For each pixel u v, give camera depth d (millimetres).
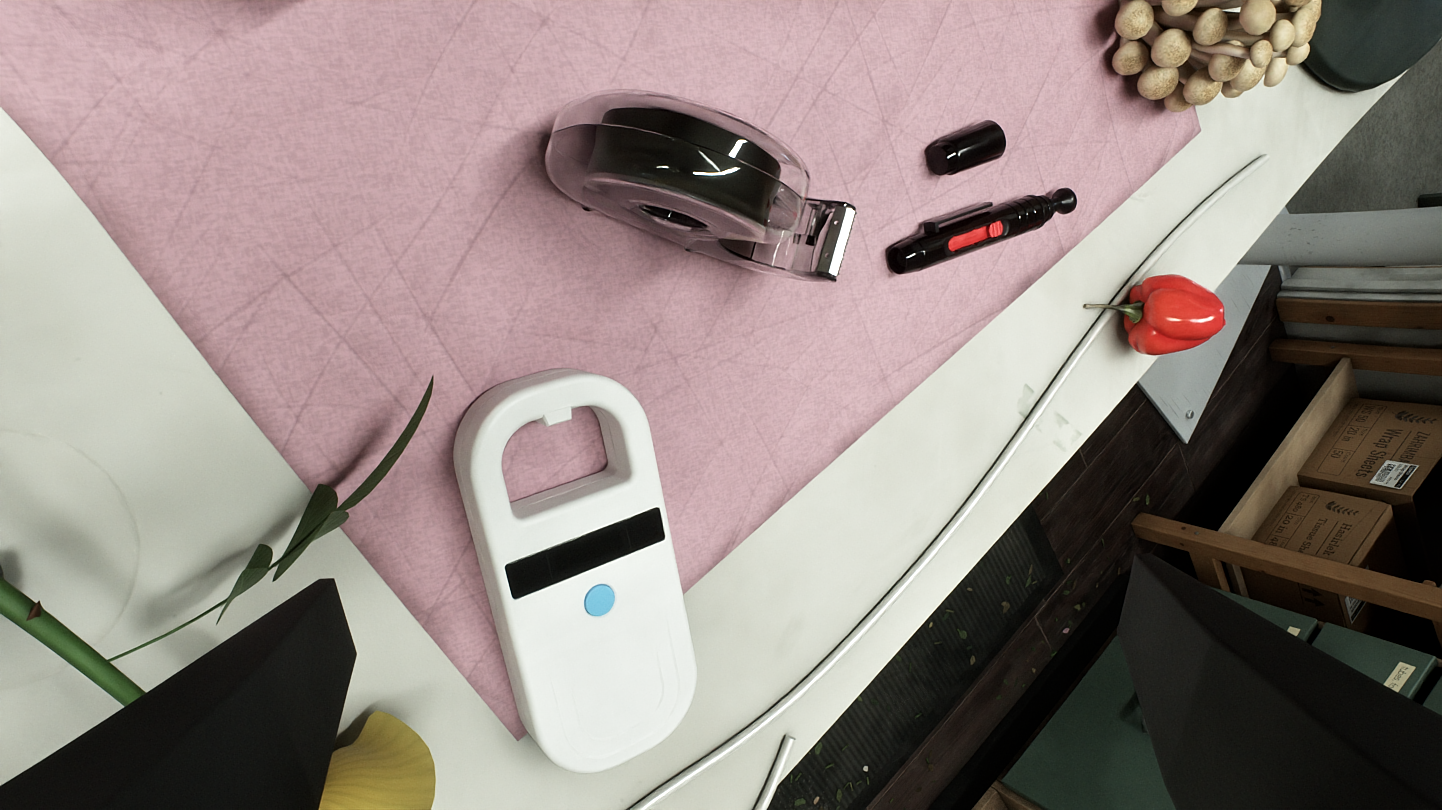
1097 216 424
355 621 273
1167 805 1450
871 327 362
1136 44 398
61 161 220
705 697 344
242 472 252
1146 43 412
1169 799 1456
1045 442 427
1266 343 2165
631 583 295
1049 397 417
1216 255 481
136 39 225
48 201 220
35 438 225
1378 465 1850
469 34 267
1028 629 1828
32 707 232
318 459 261
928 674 1687
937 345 382
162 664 247
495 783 304
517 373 289
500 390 276
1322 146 526
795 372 346
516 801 309
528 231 284
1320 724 61
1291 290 2145
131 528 239
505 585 273
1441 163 2514
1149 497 1986
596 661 292
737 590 345
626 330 306
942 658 1701
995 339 400
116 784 60
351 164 256
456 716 294
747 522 343
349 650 91
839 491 365
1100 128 417
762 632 354
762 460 343
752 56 318
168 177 232
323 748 84
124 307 231
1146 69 404
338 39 249
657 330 312
